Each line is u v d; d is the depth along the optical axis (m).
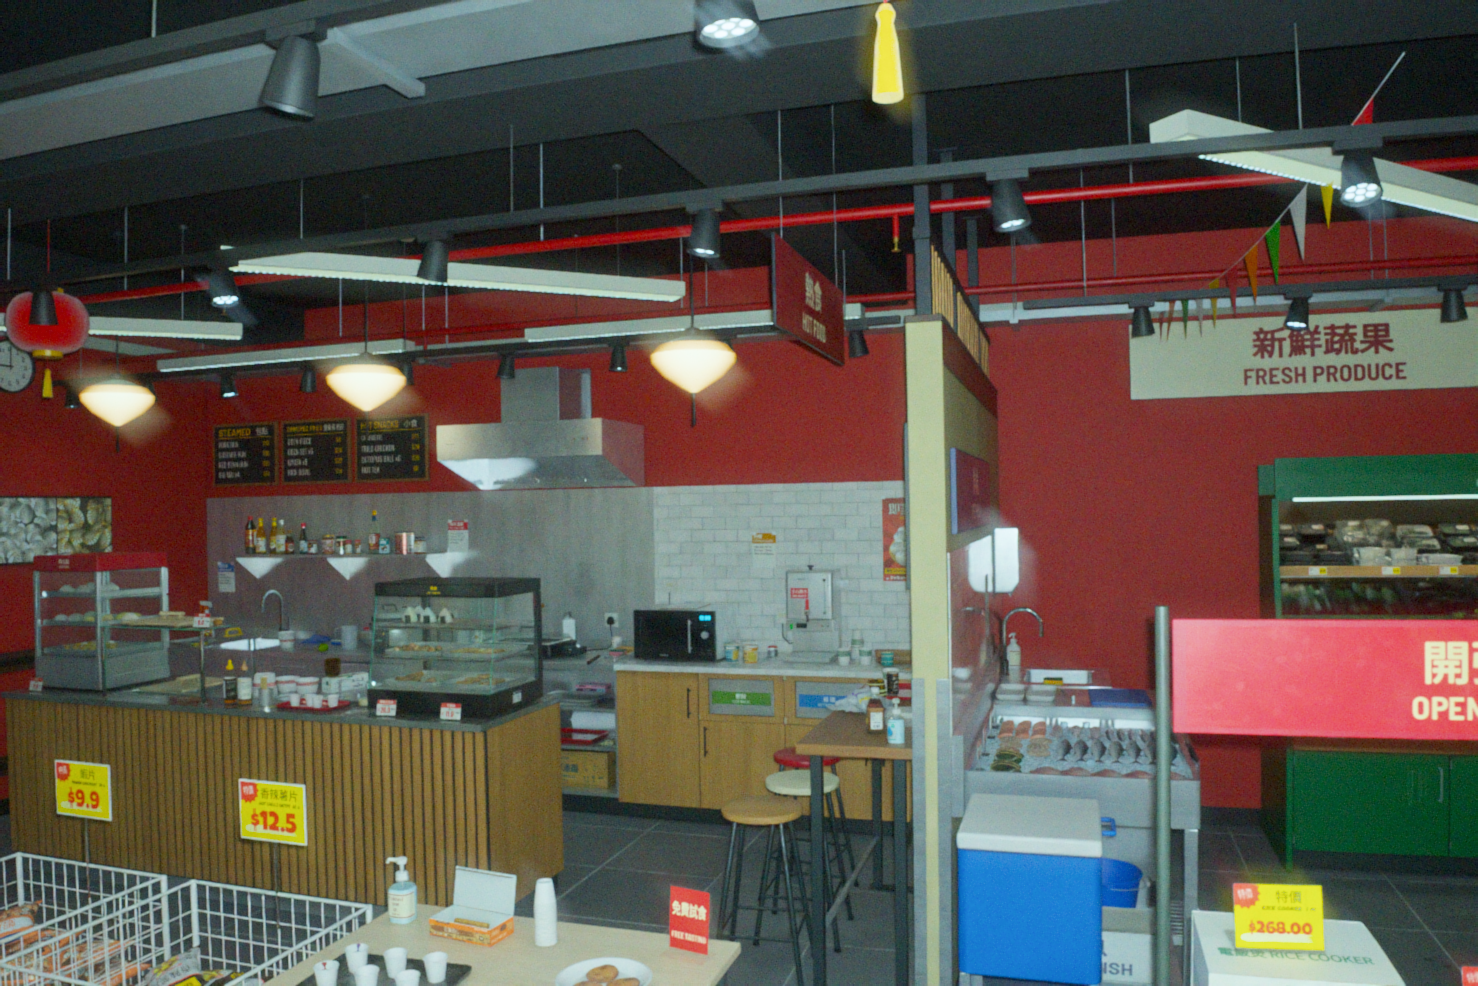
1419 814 4.718
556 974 2.205
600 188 4.772
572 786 6.224
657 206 2.819
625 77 2.658
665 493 6.593
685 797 5.902
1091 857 2.873
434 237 3.023
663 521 6.597
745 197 2.751
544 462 6.805
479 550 6.992
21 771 5.074
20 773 5.069
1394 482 4.930
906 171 2.616
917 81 2.714
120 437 6.965
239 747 4.652
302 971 2.214
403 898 2.483
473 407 7.015
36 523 6.318
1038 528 5.934
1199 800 3.329
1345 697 1.568
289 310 7.280
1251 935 1.581
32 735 5.038
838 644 6.133
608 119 2.949
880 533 6.191
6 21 2.919
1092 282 4.971
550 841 4.783
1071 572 5.880
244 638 7.510
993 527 5.405
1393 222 5.384
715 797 5.849
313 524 7.396
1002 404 5.993
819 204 4.052
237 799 4.648
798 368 6.350
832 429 6.288
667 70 2.620
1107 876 3.890
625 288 4.406
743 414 6.453
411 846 4.372
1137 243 5.773
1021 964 2.915
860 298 5.305
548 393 6.403
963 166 2.574
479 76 2.737
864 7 2.432
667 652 6.069
